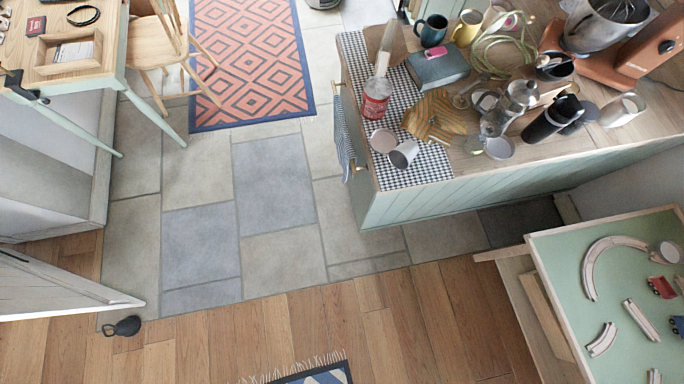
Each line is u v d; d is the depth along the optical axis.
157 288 1.573
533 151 0.866
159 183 1.792
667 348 0.991
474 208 1.567
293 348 1.481
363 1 2.377
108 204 1.741
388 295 1.569
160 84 2.062
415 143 0.812
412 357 1.464
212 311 1.533
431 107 0.914
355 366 1.448
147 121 1.951
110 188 1.777
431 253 1.650
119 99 2.013
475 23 0.972
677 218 1.157
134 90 2.042
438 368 1.447
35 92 1.230
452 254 1.649
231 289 1.573
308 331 1.503
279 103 2.004
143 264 1.617
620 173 1.368
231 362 1.450
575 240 1.122
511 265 1.466
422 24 1.049
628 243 1.110
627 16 0.889
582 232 1.133
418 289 1.580
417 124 0.885
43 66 1.127
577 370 1.303
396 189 0.826
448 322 1.523
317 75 2.100
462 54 1.000
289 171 1.826
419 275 1.607
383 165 0.845
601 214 1.497
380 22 2.294
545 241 1.119
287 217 1.720
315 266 1.620
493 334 1.503
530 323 1.371
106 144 1.723
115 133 1.916
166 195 1.764
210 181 1.799
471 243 1.673
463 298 1.565
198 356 1.459
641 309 1.034
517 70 0.849
